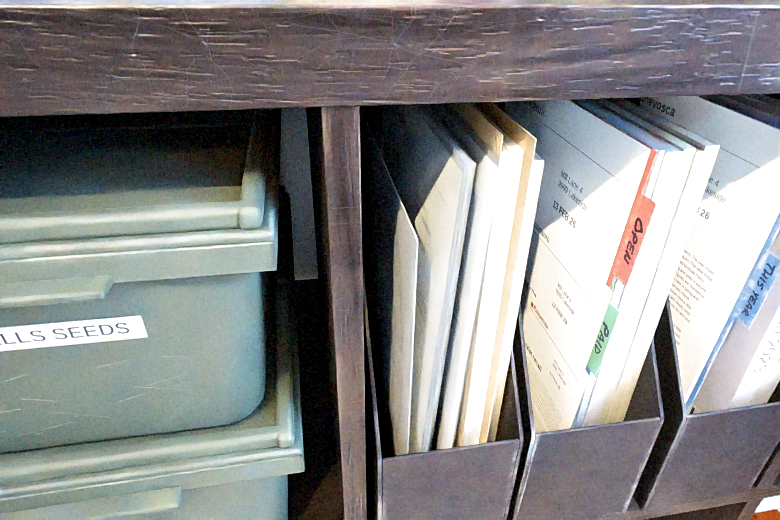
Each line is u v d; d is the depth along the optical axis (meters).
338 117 0.222
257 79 0.204
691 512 0.539
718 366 0.421
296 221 0.699
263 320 0.318
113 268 0.228
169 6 0.186
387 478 0.350
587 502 0.416
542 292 0.419
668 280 0.351
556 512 0.415
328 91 0.211
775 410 0.392
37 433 0.291
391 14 0.201
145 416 0.298
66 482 0.290
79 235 0.222
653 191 0.311
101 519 0.290
